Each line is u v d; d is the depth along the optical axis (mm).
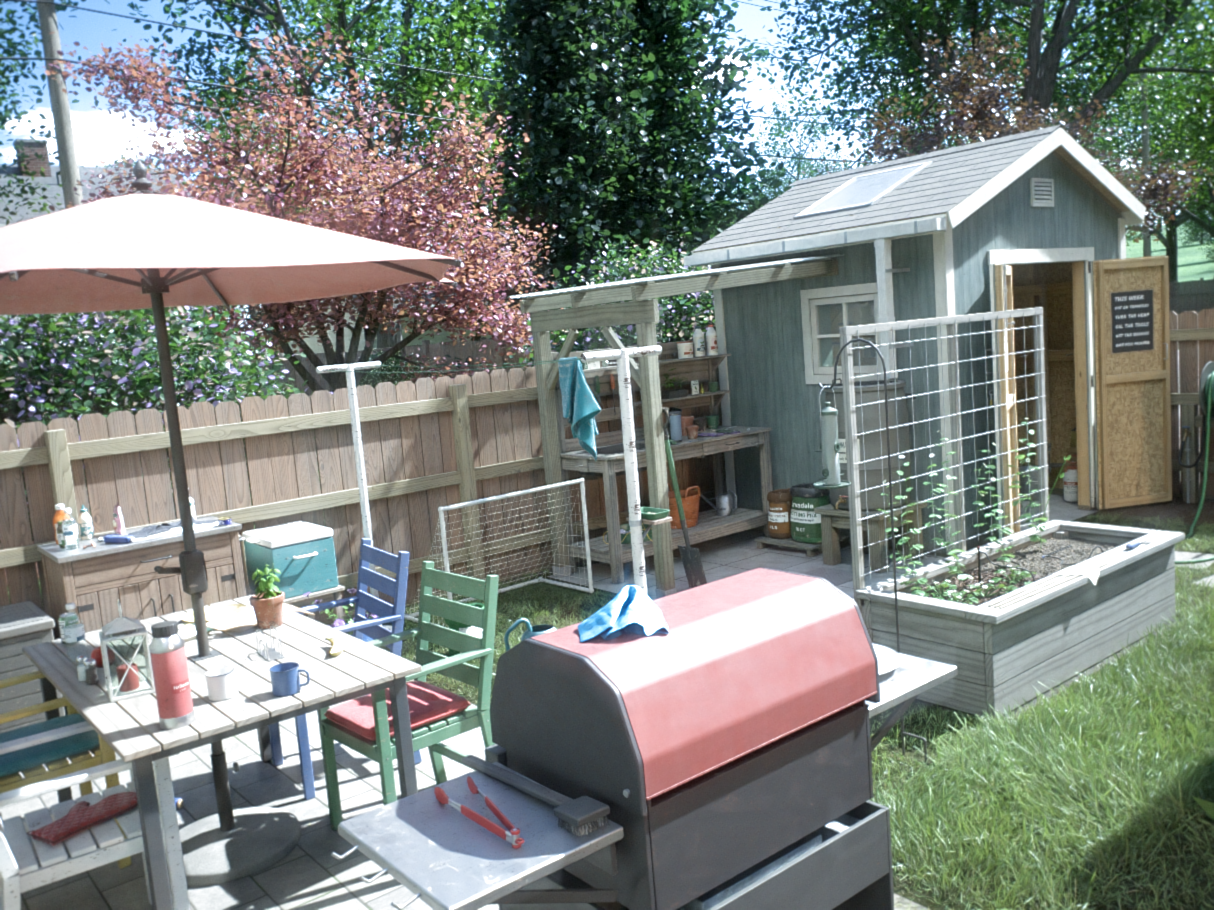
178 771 4396
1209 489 8104
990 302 7002
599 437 7511
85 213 3031
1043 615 4439
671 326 10077
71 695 3254
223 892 3369
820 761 2025
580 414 4545
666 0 18183
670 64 18137
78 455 5515
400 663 3305
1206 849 3123
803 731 2024
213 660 3507
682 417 7856
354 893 3297
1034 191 7266
